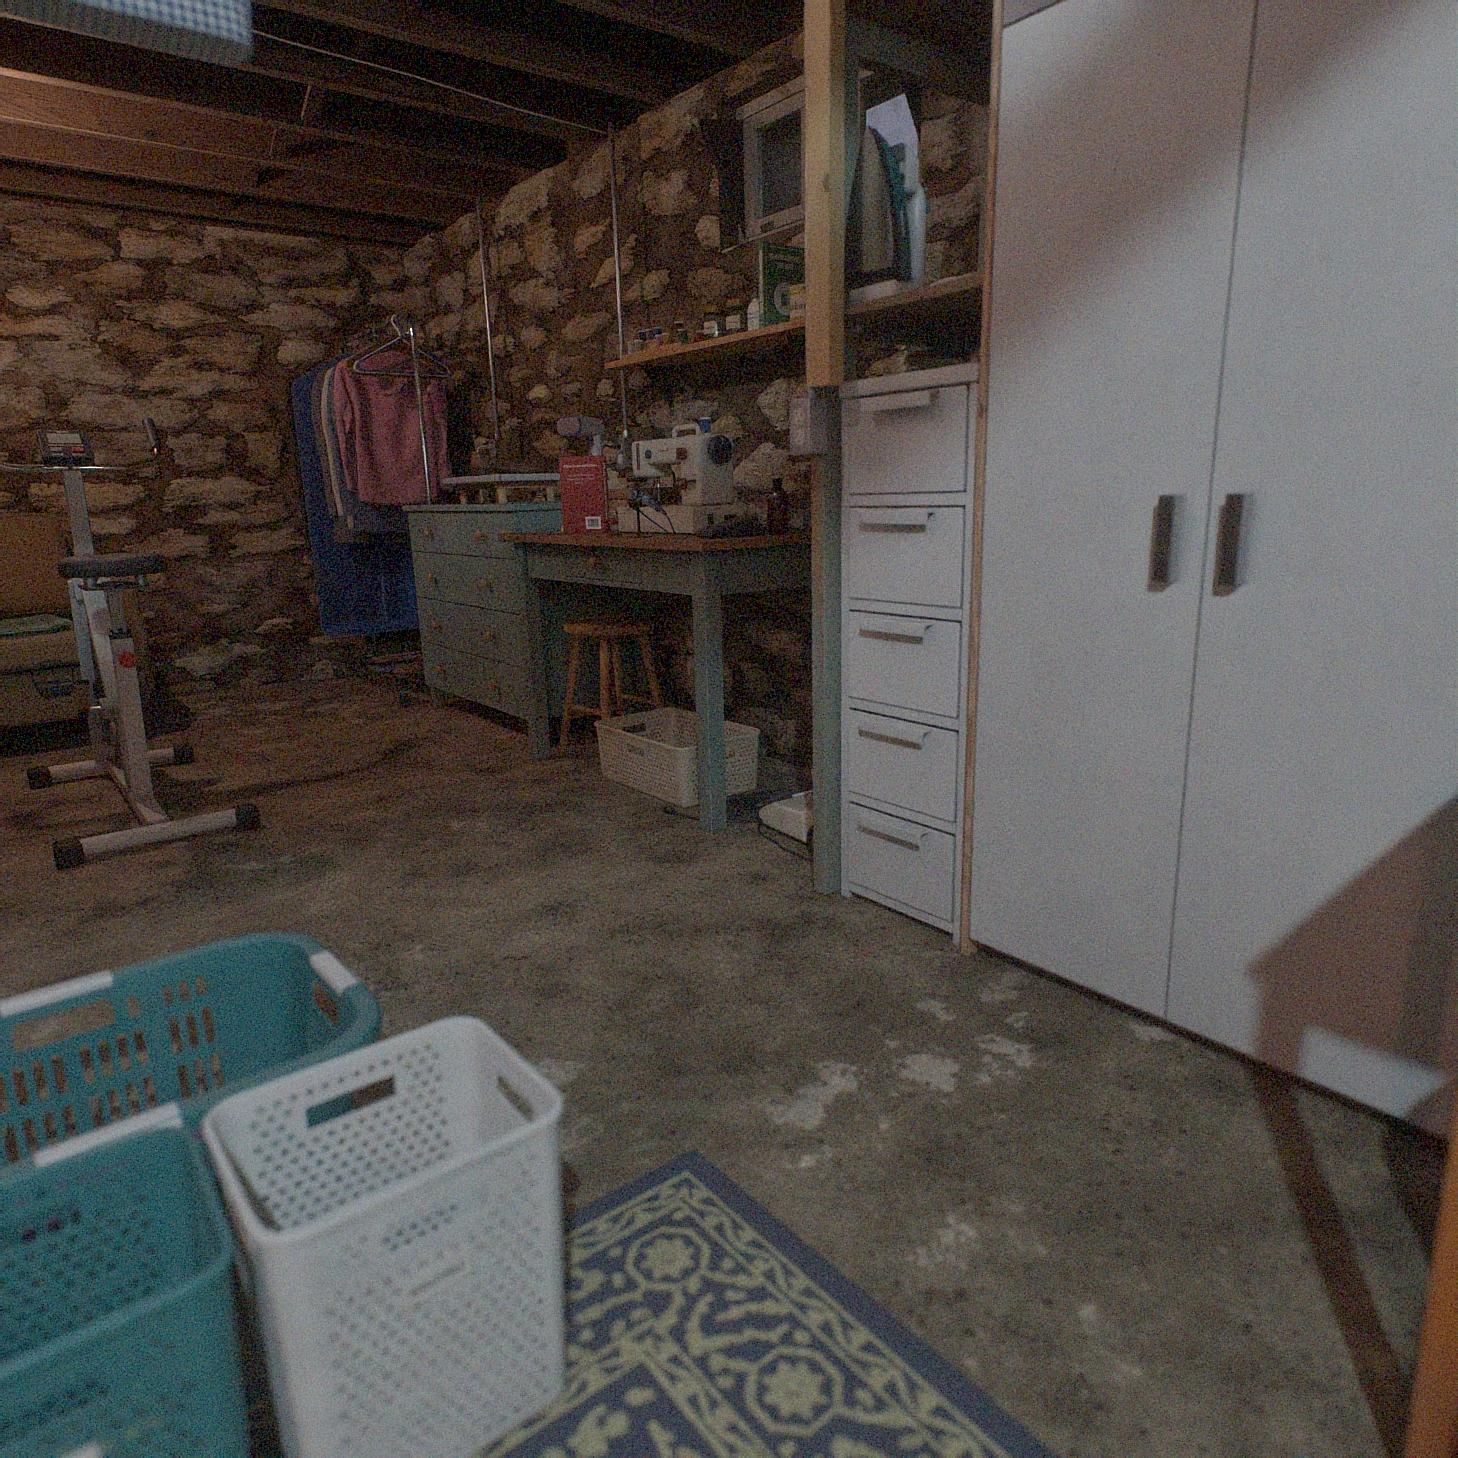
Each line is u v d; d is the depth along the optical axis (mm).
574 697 3534
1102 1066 1500
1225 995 1461
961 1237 1170
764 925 2013
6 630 3519
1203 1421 940
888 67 1869
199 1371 733
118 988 1350
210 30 1161
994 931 1788
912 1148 1327
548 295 3841
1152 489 1422
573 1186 1275
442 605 3892
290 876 2358
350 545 4665
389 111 3414
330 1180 998
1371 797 1263
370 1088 1501
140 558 2470
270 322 4585
